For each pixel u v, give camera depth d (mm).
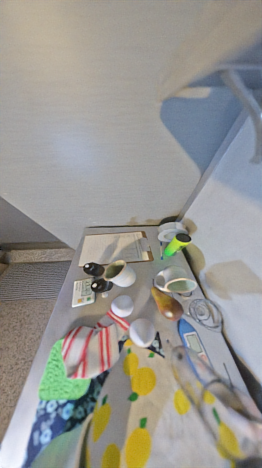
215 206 313
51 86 201
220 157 286
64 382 219
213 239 327
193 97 220
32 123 243
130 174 359
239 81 123
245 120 223
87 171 344
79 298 334
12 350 721
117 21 156
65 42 167
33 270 1116
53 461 154
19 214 739
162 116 242
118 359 258
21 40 164
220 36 63
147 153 306
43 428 199
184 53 100
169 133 269
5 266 1124
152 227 599
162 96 159
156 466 177
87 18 153
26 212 497
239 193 244
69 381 220
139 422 203
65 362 234
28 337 766
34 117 235
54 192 408
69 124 247
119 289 370
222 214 291
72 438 170
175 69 117
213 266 333
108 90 208
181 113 240
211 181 323
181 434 195
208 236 348
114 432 196
